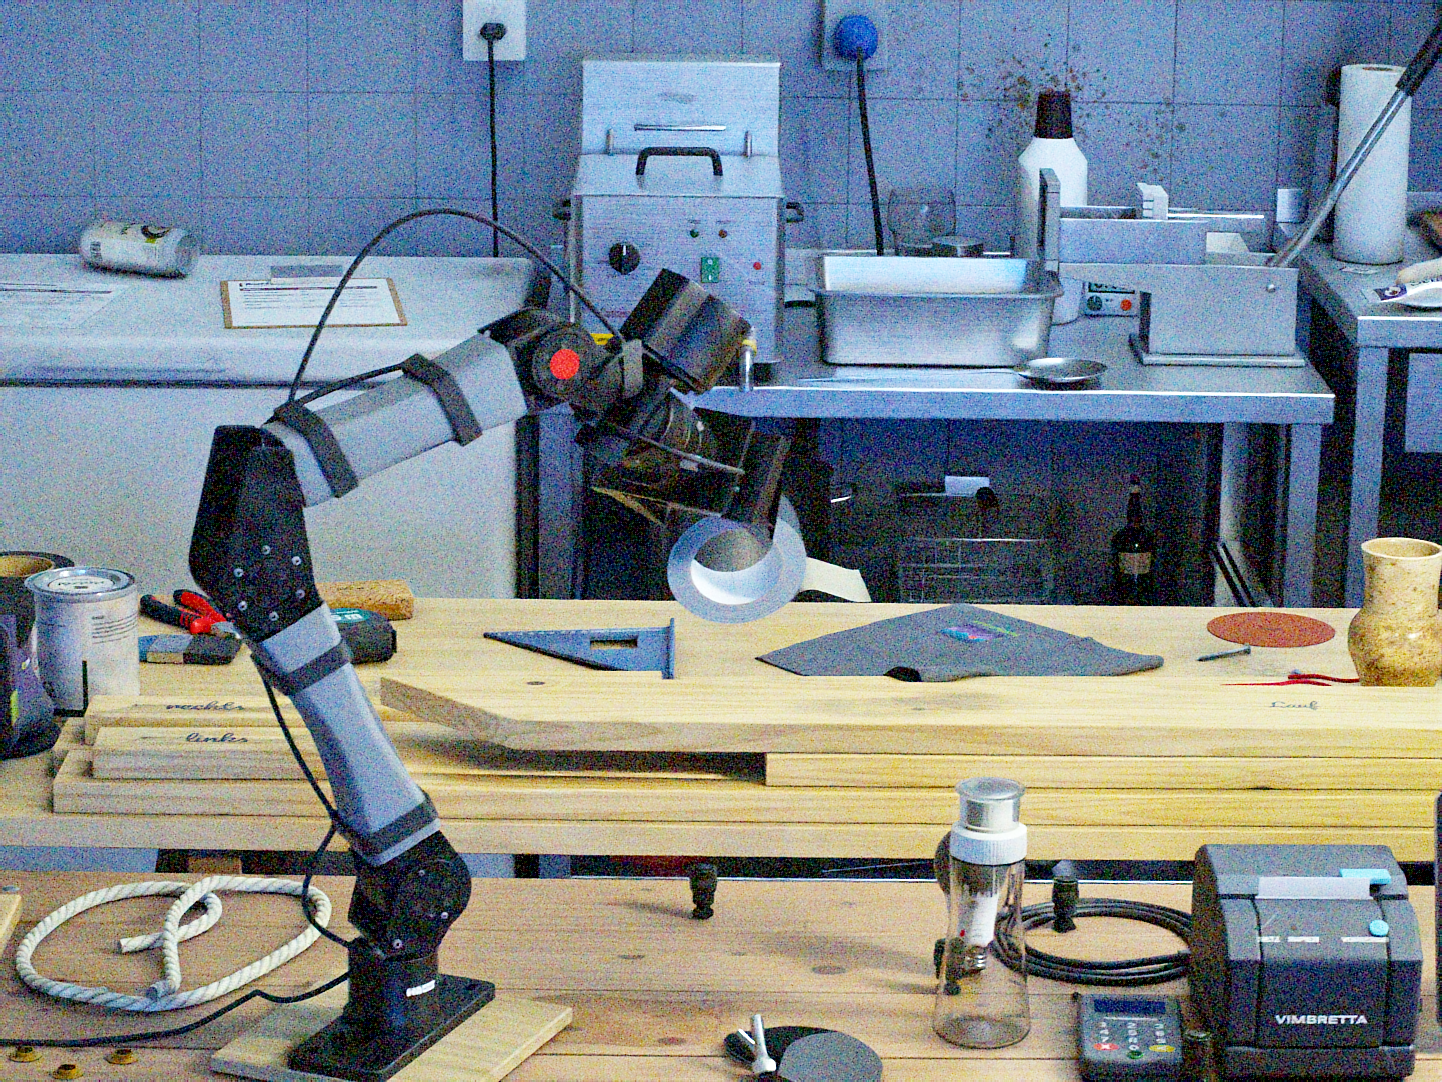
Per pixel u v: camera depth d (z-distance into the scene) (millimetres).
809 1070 2664
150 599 3708
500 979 2857
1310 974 2651
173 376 4766
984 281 5084
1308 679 3451
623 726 3126
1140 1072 2669
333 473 2563
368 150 5396
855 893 3051
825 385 4764
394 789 2638
